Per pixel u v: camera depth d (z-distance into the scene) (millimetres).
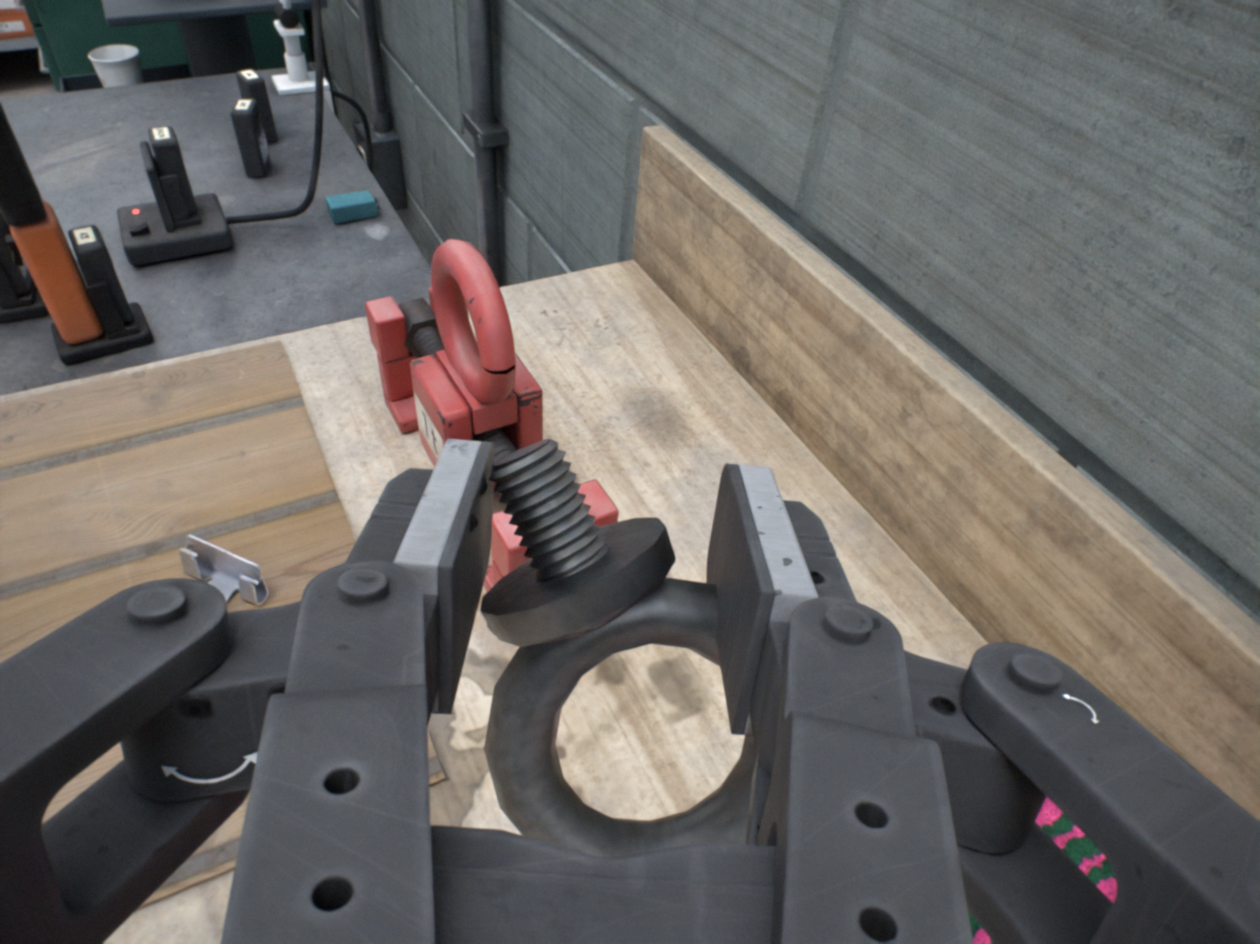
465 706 359
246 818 55
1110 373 326
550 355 536
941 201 377
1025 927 81
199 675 78
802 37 425
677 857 64
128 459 441
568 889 59
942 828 60
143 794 83
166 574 392
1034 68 317
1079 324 332
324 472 446
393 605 85
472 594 116
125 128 938
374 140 1231
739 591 109
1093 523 329
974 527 388
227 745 82
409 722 64
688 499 455
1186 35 266
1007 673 85
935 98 363
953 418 380
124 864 77
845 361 437
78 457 440
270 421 470
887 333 406
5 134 530
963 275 378
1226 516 301
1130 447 328
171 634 77
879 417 426
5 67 2969
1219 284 280
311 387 497
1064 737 77
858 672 83
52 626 367
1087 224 317
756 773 96
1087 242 319
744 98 483
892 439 422
